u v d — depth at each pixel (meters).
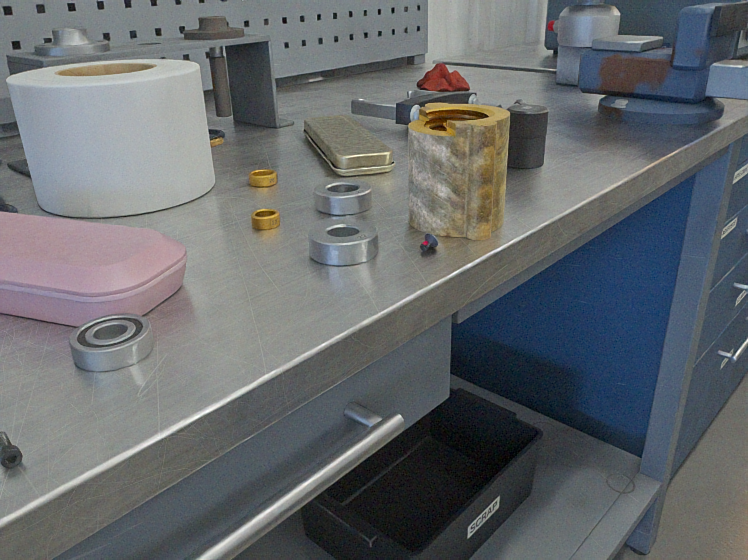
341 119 0.765
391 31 1.240
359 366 0.368
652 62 0.795
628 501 1.178
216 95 0.791
